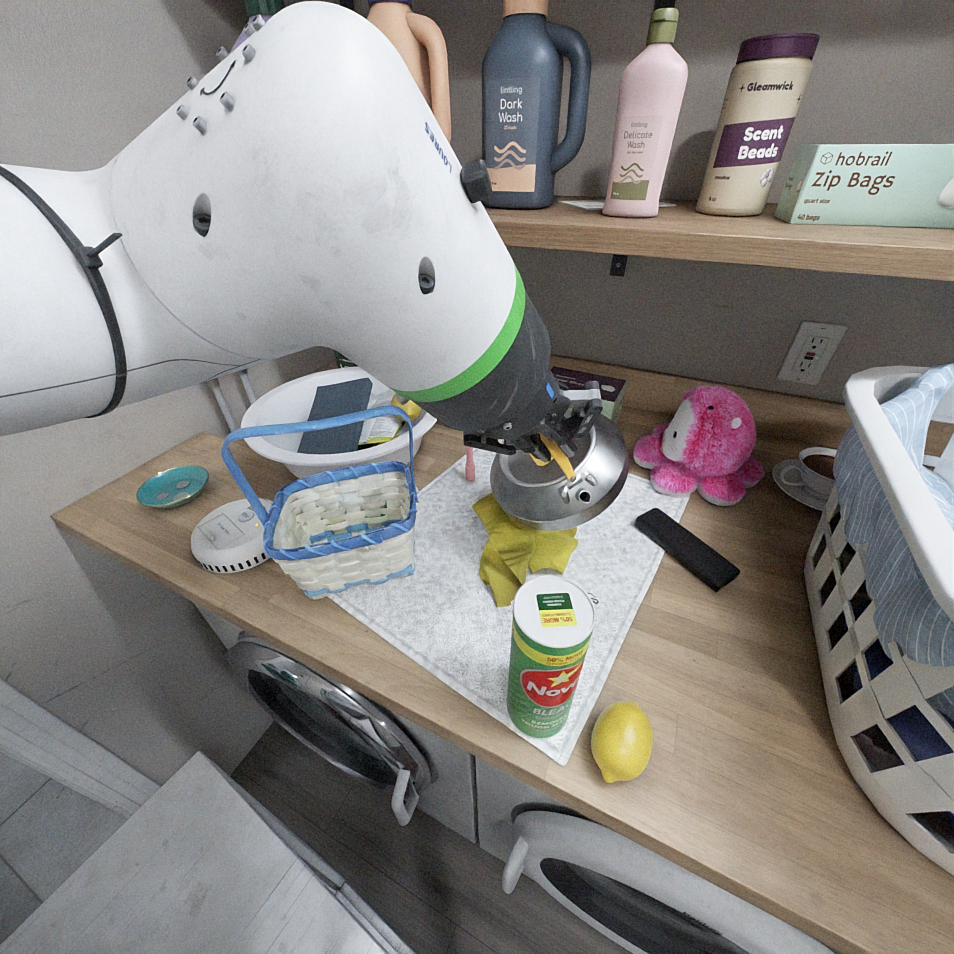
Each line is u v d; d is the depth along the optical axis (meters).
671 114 0.479
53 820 1.174
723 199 0.544
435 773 0.896
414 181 0.148
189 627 0.999
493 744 0.425
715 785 0.396
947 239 0.417
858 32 0.549
